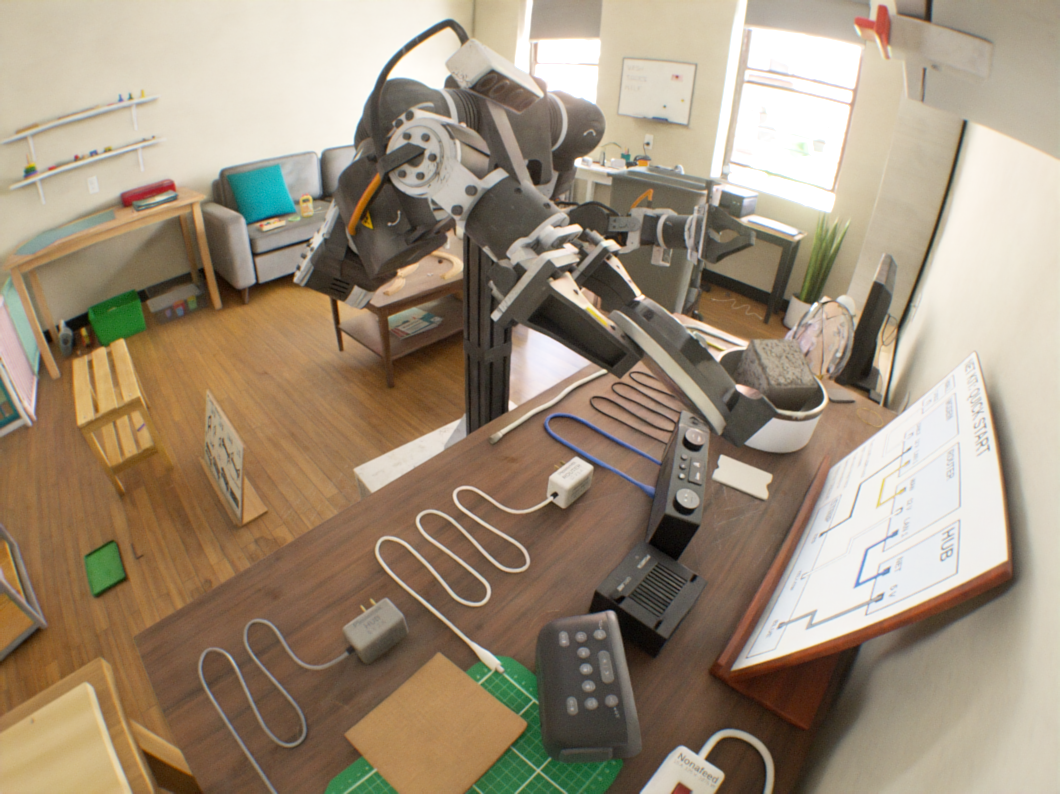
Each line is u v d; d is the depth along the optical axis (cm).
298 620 45.4
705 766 32.8
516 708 40.0
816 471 69.6
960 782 14.6
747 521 60.9
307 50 284.5
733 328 283.9
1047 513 20.7
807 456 72.6
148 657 38.0
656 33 279.1
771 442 71.6
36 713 27.1
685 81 284.8
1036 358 31.0
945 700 21.9
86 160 193.4
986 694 17.7
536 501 62.6
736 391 26.9
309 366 221.1
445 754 35.5
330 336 246.0
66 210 209.7
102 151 211.9
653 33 280.5
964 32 13.5
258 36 251.4
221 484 150.0
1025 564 21.0
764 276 314.7
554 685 35.2
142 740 37.4
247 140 289.8
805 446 74.7
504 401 90.2
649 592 46.3
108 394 134.2
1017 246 44.7
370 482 99.2
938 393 49.5
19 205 180.8
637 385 86.6
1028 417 29.3
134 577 117.0
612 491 64.7
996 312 48.7
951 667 23.9
